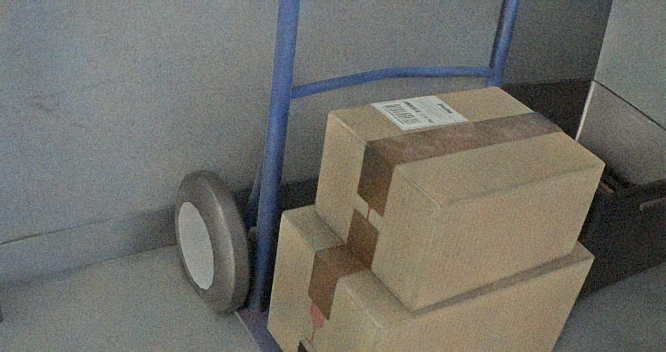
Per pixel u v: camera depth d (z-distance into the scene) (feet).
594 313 3.498
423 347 2.606
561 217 2.530
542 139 2.546
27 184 3.279
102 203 3.513
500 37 2.887
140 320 3.396
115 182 3.465
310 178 3.912
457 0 3.513
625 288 3.666
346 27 3.384
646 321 3.455
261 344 3.257
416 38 3.583
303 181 3.898
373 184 2.456
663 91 3.779
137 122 3.299
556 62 4.100
